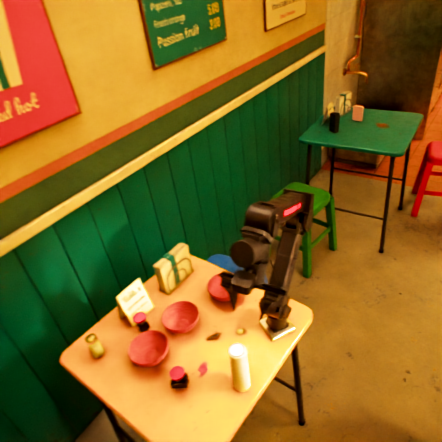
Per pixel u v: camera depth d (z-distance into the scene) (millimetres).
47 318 1402
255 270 896
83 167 1373
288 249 1089
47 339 1426
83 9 1221
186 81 1700
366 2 3271
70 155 1317
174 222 1872
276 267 1098
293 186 2366
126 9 1351
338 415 1652
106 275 1589
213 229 2185
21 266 1262
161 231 1808
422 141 3610
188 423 980
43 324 1394
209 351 1148
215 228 2200
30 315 1339
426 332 1934
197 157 1889
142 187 1629
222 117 1975
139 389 1073
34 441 1502
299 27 2429
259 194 2546
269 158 2533
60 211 1321
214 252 2260
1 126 1097
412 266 2315
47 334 1420
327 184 3183
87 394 1681
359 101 3766
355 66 3170
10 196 1183
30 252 1276
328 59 2931
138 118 1525
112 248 1577
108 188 1478
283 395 1752
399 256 2397
